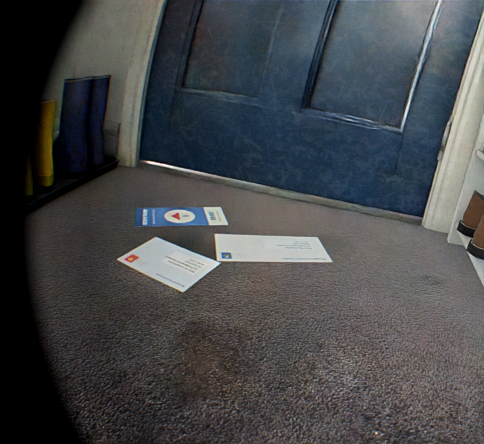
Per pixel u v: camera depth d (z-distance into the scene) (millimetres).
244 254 635
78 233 453
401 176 1011
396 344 553
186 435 273
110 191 636
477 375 538
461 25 911
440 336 606
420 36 917
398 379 482
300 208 927
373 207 1022
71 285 348
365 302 633
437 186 1028
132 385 285
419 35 916
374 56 910
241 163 901
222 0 755
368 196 1009
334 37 870
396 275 757
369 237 891
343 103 933
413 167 1010
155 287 450
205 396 331
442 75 946
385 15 879
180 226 637
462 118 981
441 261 883
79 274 376
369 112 956
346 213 990
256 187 933
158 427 261
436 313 669
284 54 838
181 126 823
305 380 422
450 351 576
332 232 854
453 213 1055
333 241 812
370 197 1011
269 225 782
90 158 664
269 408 359
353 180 987
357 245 831
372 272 739
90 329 310
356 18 865
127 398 267
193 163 864
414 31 909
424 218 1062
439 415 441
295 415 365
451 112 999
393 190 1019
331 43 873
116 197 626
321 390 416
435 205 1043
